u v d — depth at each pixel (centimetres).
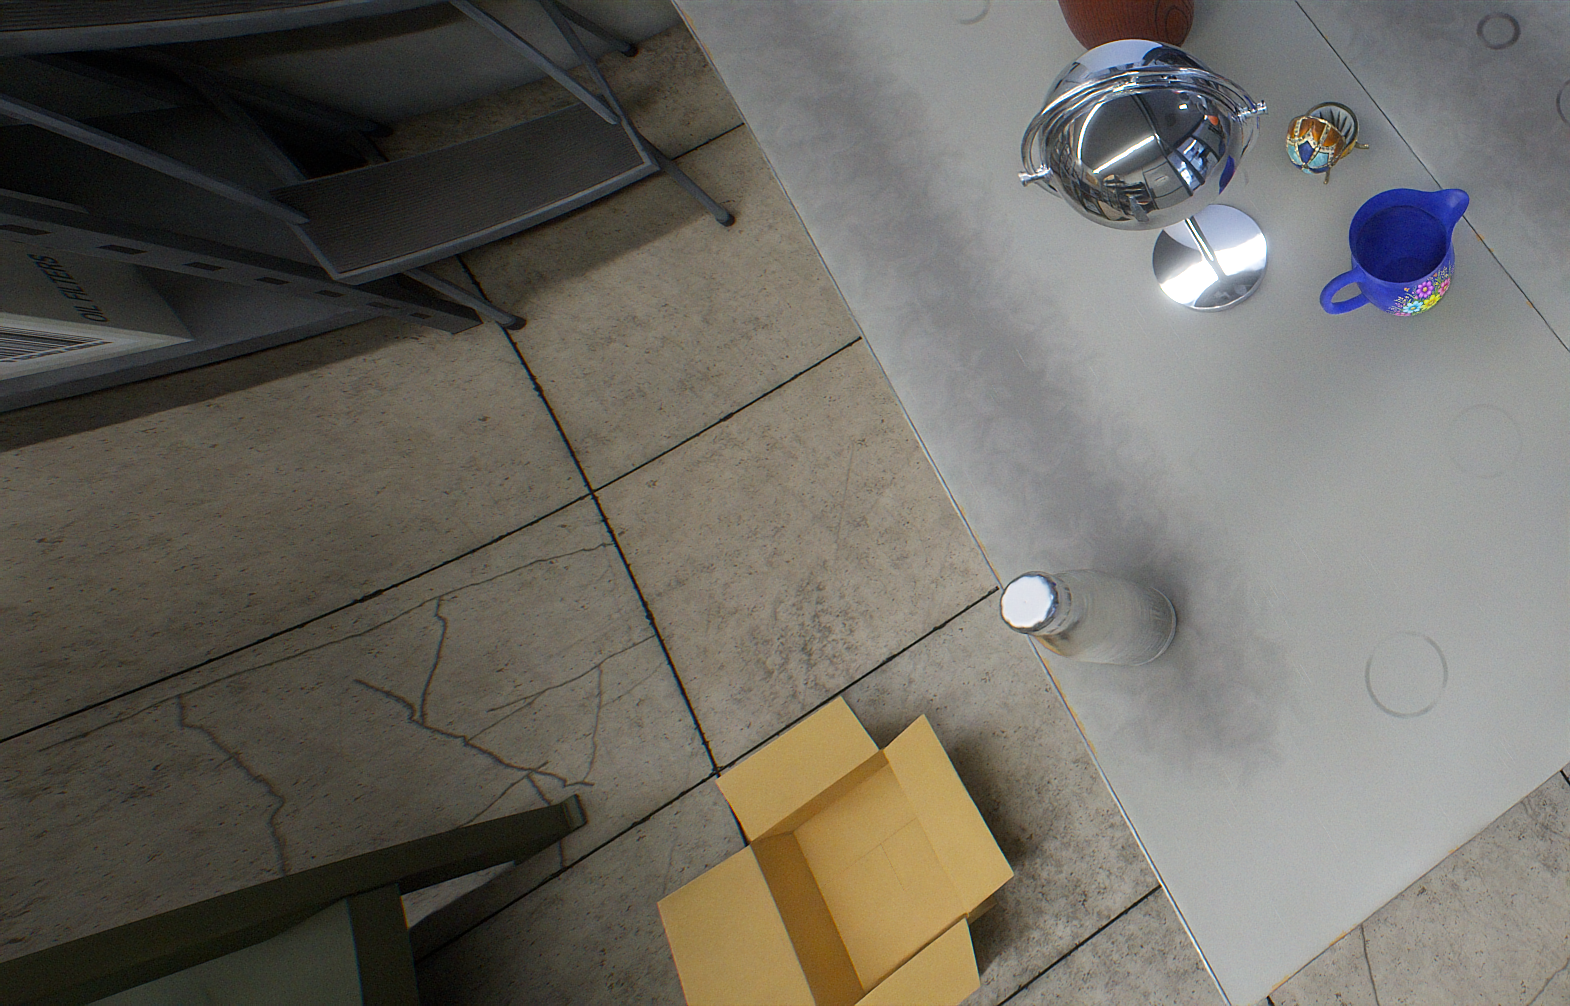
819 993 160.9
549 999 171.1
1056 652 75.5
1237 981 84.6
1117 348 102.4
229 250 182.4
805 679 184.1
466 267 211.0
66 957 141.6
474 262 210.9
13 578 194.1
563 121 195.1
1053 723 181.1
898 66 113.2
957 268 105.4
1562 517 96.3
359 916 155.0
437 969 173.5
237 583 192.5
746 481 195.8
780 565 190.6
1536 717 90.8
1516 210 106.6
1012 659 184.6
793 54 113.9
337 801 181.3
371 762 182.7
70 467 199.3
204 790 183.1
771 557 191.1
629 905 174.0
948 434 99.8
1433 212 95.6
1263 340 102.4
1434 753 89.9
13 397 191.1
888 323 103.6
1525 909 170.6
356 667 187.4
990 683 183.4
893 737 180.7
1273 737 90.6
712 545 192.0
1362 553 95.5
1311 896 86.5
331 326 195.8
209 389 203.1
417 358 204.6
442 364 204.2
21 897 180.6
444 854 163.2
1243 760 90.0
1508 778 89.2
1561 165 108.1
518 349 205.0
